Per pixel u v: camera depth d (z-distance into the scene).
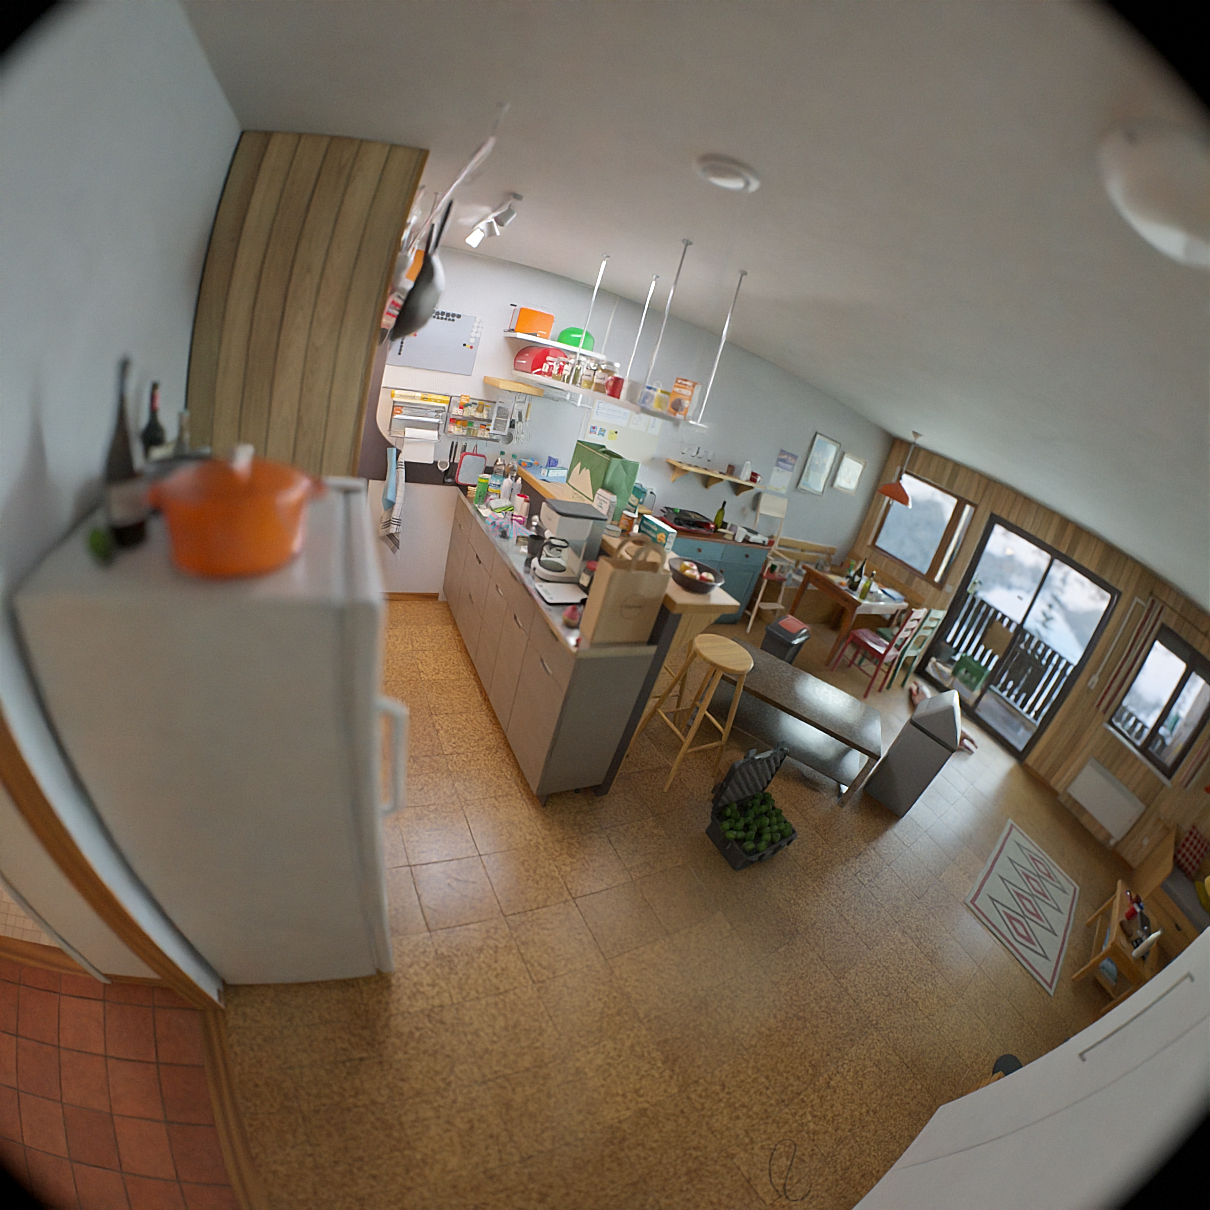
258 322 1.069
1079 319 0.590
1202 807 1.514
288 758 0.684
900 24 0.186
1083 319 0.577
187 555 0.515
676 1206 0.661
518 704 2.241
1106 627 2.800
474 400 2.946
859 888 2.032
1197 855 1.373
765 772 2.283
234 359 1.090
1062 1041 0.936
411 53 0.476
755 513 4.579
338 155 0.880
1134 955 0.959
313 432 1.334
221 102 0.483
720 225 1.220
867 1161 0.724
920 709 2.548
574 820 2.145
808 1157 0.792
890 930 1.783
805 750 2.797
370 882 0.938
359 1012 1.097
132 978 0.759
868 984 1.499
